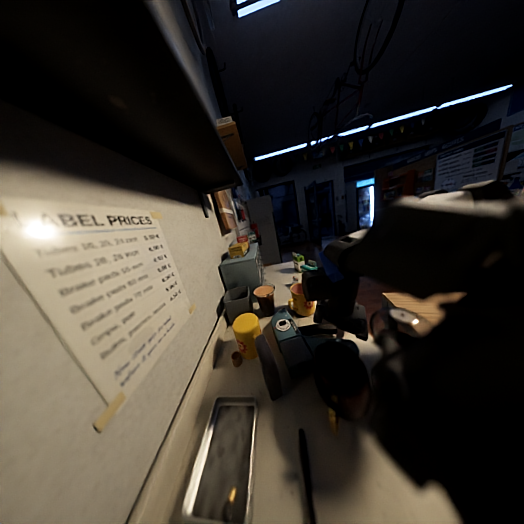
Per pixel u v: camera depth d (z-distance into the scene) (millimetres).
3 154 136
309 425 244
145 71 145
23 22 101
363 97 2972
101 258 197
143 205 289
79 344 160
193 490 203
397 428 73
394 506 166
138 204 278
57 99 152
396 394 82
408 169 2915
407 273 89
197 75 934
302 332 400
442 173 2396
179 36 727
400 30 1876
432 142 4441
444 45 2229
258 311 585
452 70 2789
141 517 167
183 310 343
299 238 5166
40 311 140
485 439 65
